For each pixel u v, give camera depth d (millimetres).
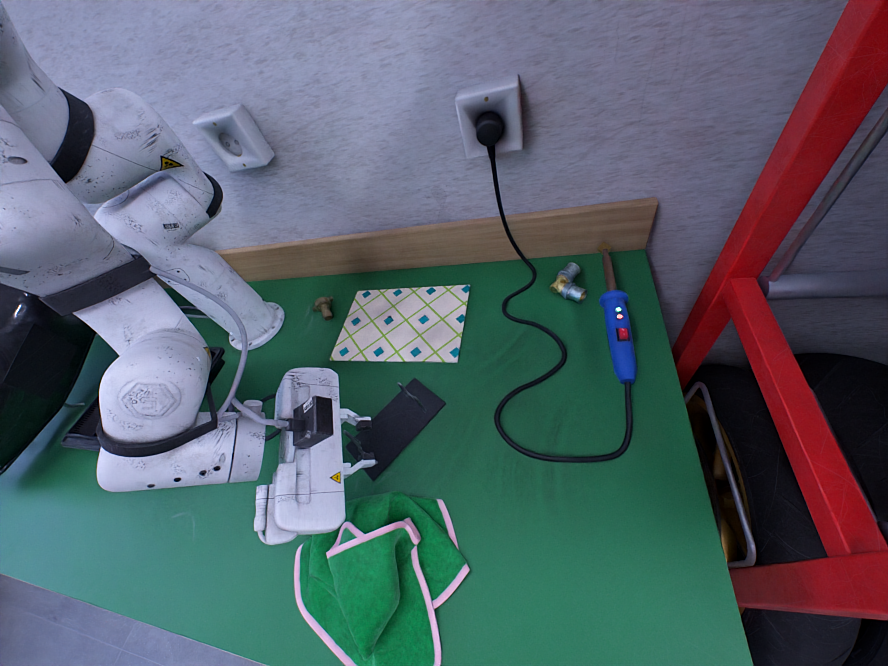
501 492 425
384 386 564
